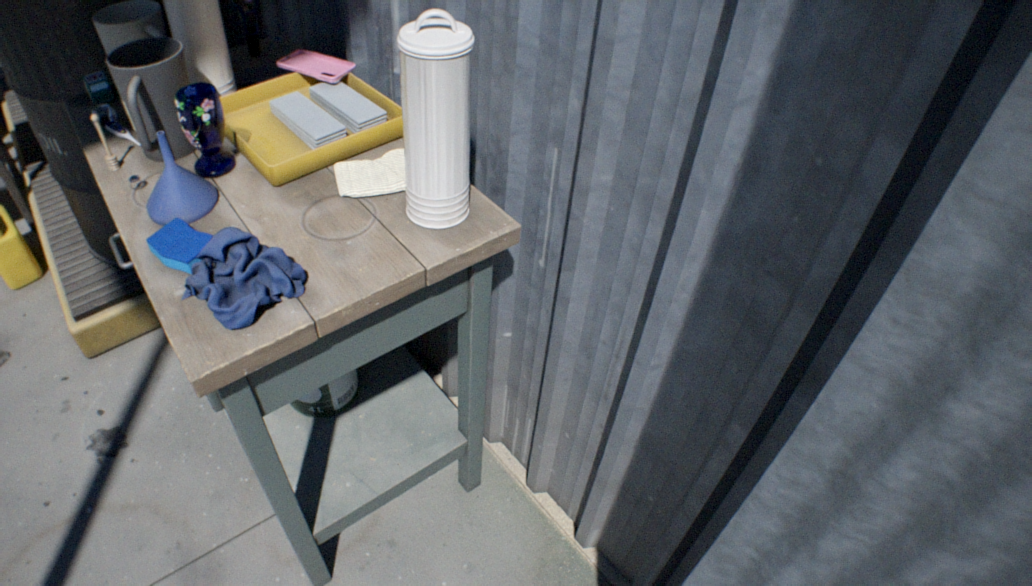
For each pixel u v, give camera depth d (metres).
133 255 0.922
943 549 0.479
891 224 0.617
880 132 0.561
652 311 0.947
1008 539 0.437
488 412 1.625
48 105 1.469
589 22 0.835
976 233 0.373
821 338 0.743
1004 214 0.358
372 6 1.278
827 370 0.763
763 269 0.781
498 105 1.084
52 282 2.045
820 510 0.589
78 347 1.785
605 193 0.954
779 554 0.666
